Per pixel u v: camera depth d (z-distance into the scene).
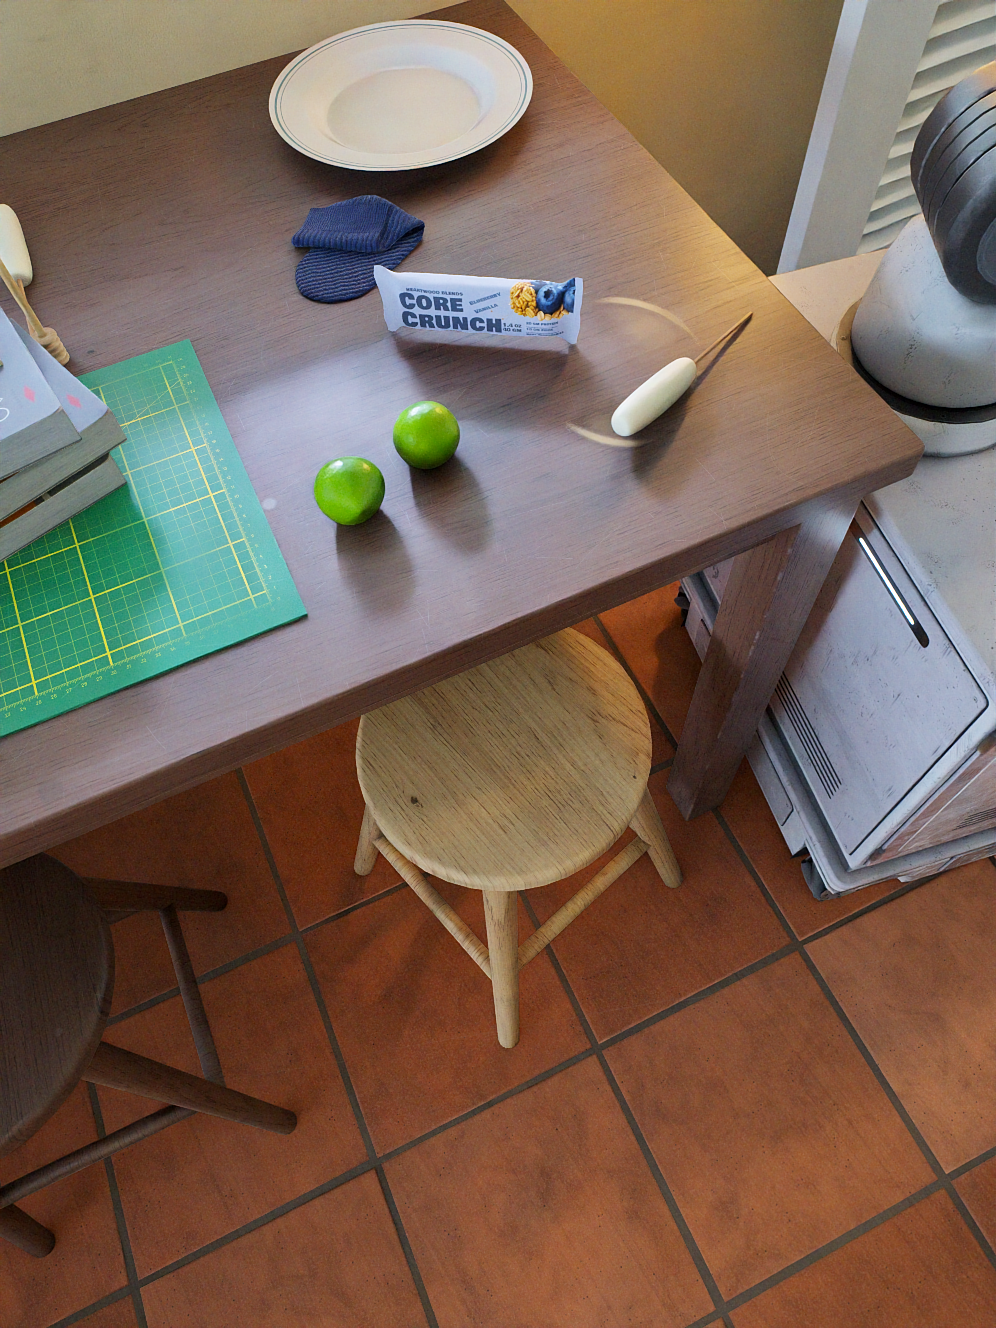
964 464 0.821
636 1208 1.088
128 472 0.688
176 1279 1.073
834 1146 1.109
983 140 0.653
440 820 0.862
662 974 1.216
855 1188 1.087
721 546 0.649
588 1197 1.095
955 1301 1.029
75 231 0.838
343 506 0.624
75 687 0.598
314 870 1.308
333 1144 1.136
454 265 0.790
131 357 0.753
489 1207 1.095
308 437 0.700
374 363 0.736
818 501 0.658
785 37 1.236
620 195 0.826
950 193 0.672
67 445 0.614
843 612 0.920
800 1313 1.031
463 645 0.605
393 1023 1.201
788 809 1.186
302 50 0.971
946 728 0.796
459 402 0.710
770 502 0.649
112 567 0.645
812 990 1.198
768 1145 1.113
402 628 0.612
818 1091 1.139
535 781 0.879
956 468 0.819
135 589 0.635
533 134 0.878
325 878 1.301
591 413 0.698
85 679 0.601
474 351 0.737
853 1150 1.107
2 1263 1.090
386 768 0.890
